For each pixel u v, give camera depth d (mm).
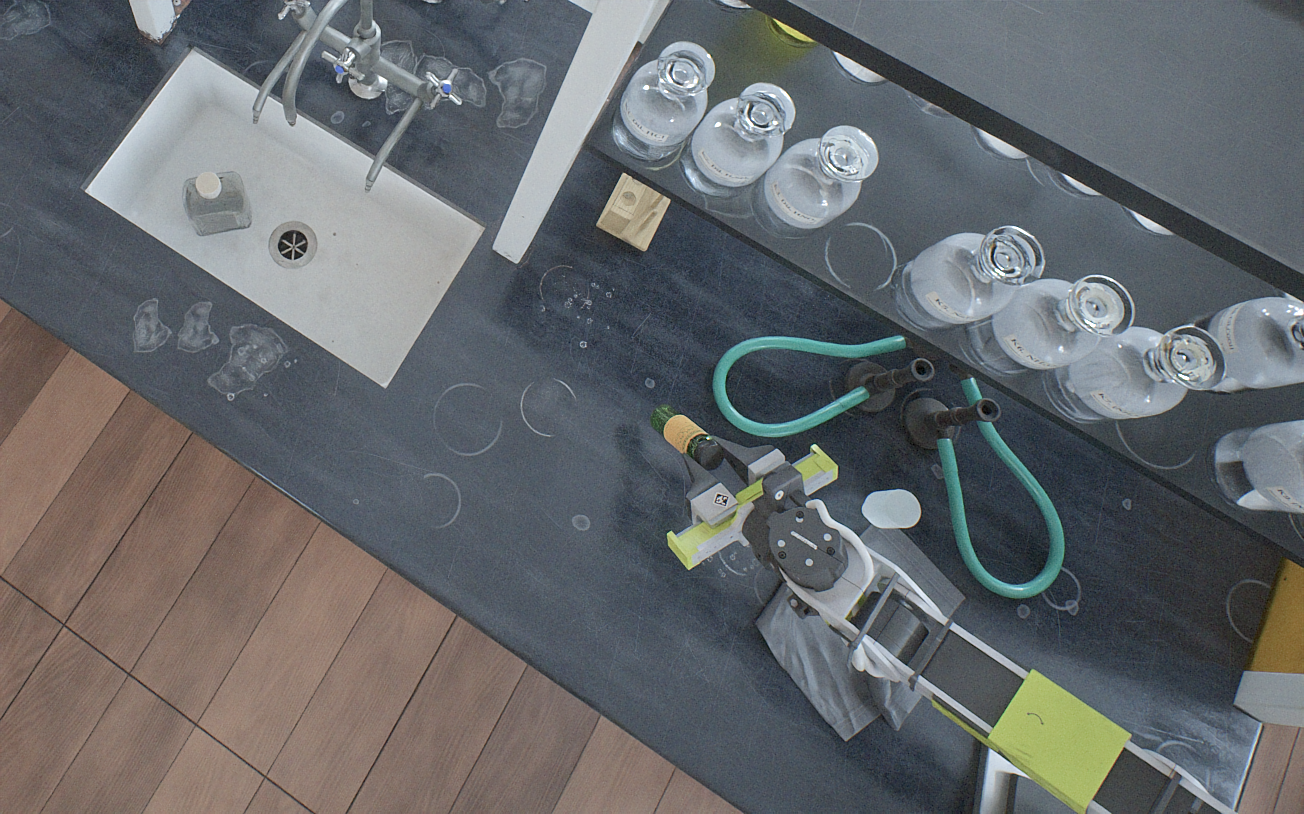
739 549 1292
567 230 1426
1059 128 754
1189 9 784
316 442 1338
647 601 1274
